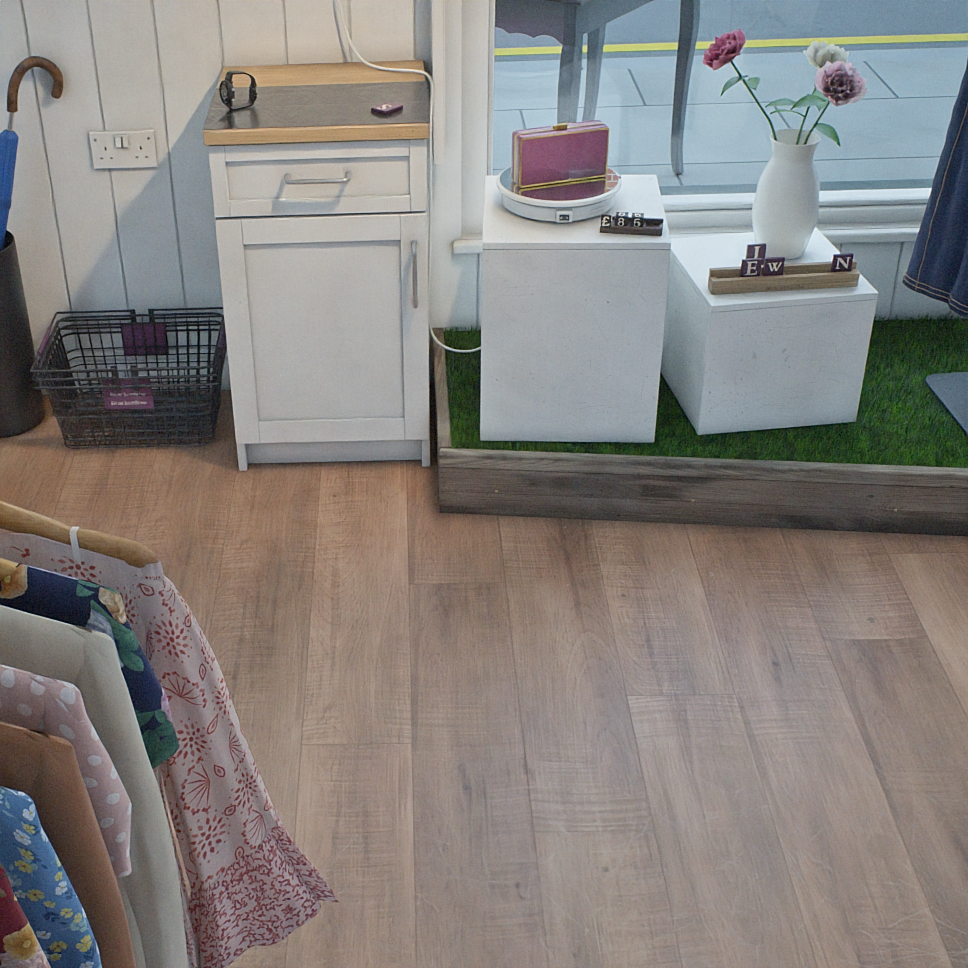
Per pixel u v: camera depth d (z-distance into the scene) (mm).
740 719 2560
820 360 3002
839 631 2750
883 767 2447
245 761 1392
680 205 3415
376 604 2879
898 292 3466
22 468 3365
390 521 3121
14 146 3237
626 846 2324
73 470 3348
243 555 3038
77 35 3178
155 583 1279
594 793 2424
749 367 2995
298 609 2876
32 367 3274
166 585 1283
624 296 2878
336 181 2871
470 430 3148
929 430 3062
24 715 1116
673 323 3176
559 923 2201
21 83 3240
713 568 2933
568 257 2844
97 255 3464
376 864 2314
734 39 2860
